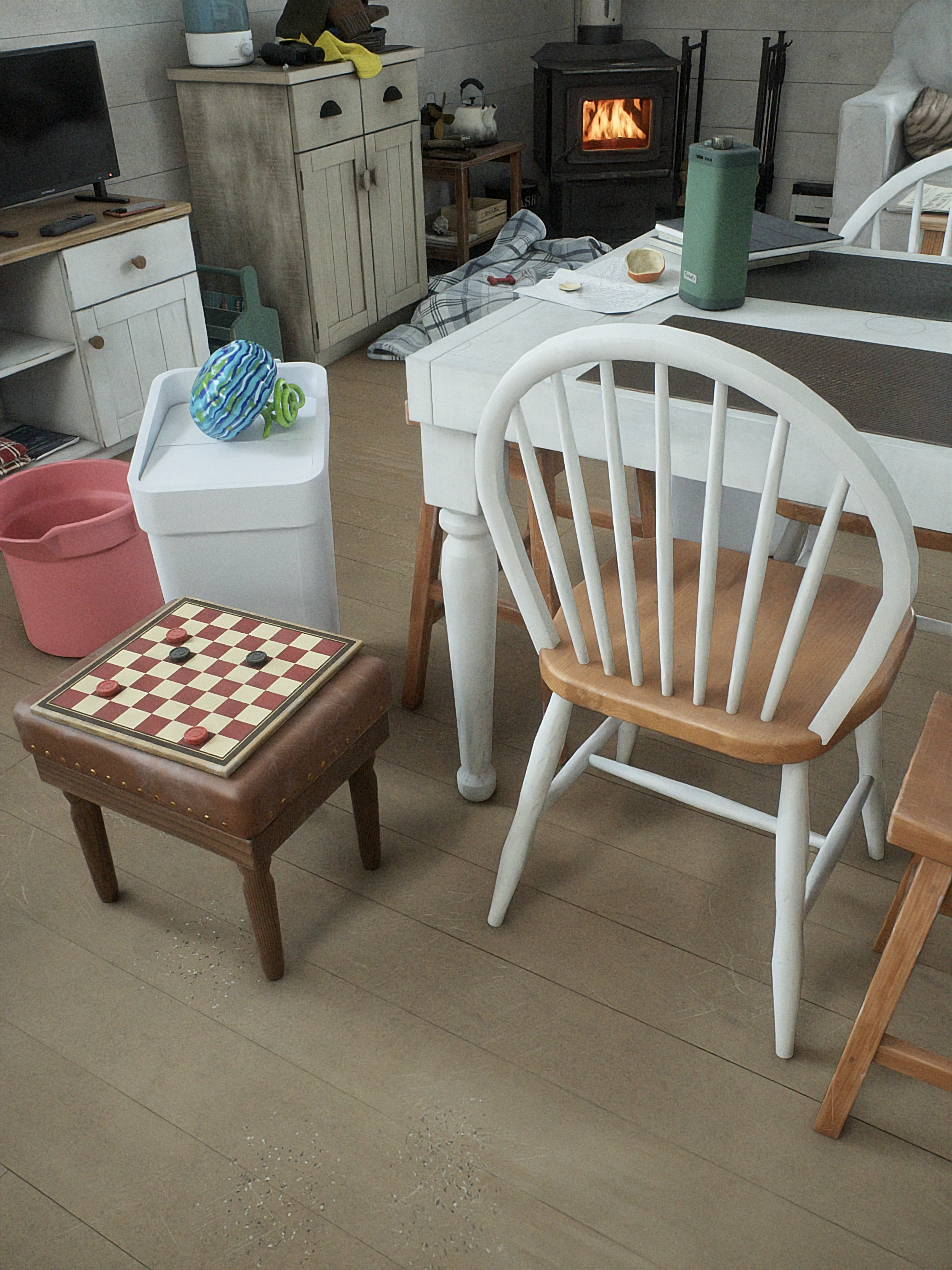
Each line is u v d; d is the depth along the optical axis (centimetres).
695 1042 142.5
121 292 288.8
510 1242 121.5
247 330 330.7
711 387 129.1
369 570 249.5
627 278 170.1
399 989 150.8
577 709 203.5
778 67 469.4
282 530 172.6
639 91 454.1
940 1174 126.9
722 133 516.8
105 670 149.0
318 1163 129.8
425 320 378.2
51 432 301.2
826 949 154.8
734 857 170.4
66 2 299.8
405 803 182.7
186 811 135.8
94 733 138.7
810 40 479.7
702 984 150.2
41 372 295.9
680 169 534.7
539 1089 137.3
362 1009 148.1
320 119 326.5
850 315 151.8
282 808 136.7
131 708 141.6
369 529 266.5
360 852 168.5
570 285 166.0
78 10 303.4
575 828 176.8
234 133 327.5
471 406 139.8
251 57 327.2
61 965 155.7
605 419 108.5
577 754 163.8
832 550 252.2
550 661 136.2
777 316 152.2
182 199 351.6
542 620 136.6
